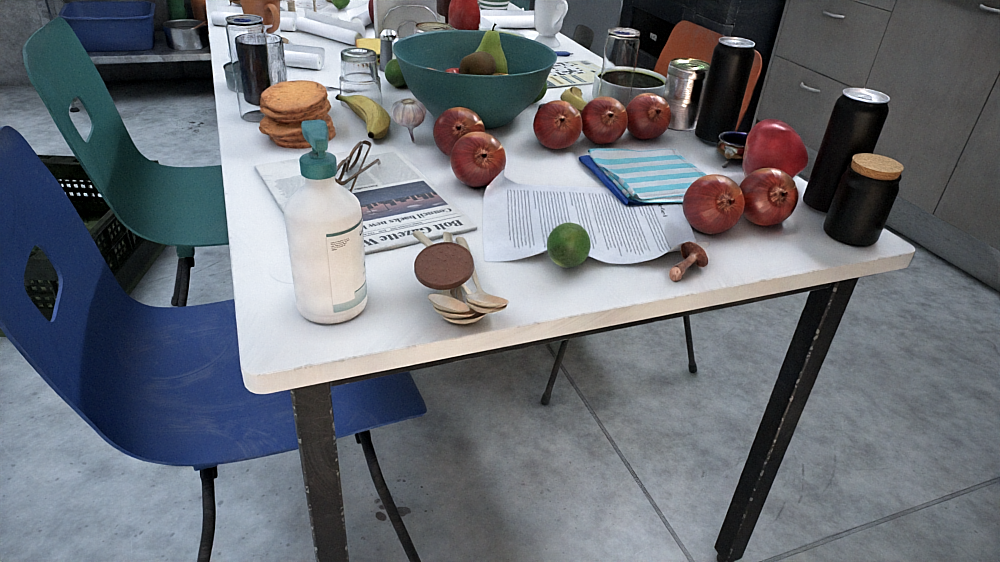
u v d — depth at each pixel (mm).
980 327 2060
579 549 1327
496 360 1784
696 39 1676
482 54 1156
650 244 864
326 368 641
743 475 1200
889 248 898
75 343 891
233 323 1150
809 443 1607
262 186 930
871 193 852
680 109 1196
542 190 975
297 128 1023
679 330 1948
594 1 2075
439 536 1331
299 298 677
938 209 2336
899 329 2024
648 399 1697
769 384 1776
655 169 1043
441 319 705
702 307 797
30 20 3119
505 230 871
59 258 936
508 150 1092
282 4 1827
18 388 1592
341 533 838
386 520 1353
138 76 3397
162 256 2094
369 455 986
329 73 1362
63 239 962
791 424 1100
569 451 1536
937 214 2342
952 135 2252
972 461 1595
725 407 1691
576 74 1451
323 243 630
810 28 2726
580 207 938
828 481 1514
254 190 919
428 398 1649
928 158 2342
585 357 1818
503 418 1609
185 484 1395
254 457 909
